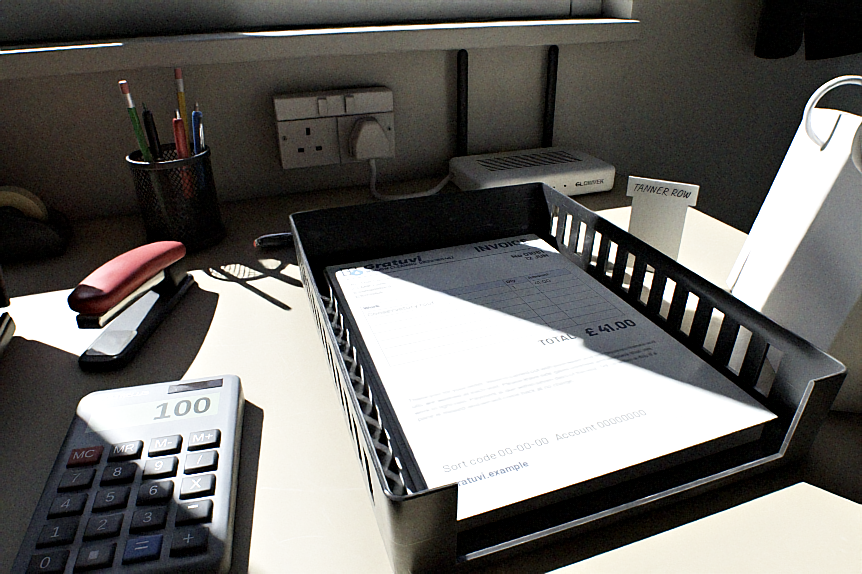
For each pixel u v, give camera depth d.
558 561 0.274
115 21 0.680
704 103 0.923
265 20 0.733
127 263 0.445
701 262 0.562
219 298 0.513
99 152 0.675
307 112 0.694
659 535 0.286
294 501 0.310
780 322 0.411
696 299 0.497
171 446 0.321
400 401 0.351
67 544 0.269
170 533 0.275
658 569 0.269
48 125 0.645
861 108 1.194
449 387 0.362
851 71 1.141
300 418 0.369
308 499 0.311
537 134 0.851
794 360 0.329
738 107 0.948
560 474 0.296
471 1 0.805
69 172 0.674
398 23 0.787
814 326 0.367
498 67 0.787
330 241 0.536
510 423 0.332
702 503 0.303
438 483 0.293
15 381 0.407
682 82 0.892
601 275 0.504
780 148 1.019
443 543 0.250
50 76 0.625
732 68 0.911
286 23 0.742
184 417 0.344
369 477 0.288
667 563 0.272
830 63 0.971
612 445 0.314
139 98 0.664
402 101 0.766
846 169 0.371
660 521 0.293
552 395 0.353
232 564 0.275
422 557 0.250
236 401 0.357
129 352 0.426
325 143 0.718
